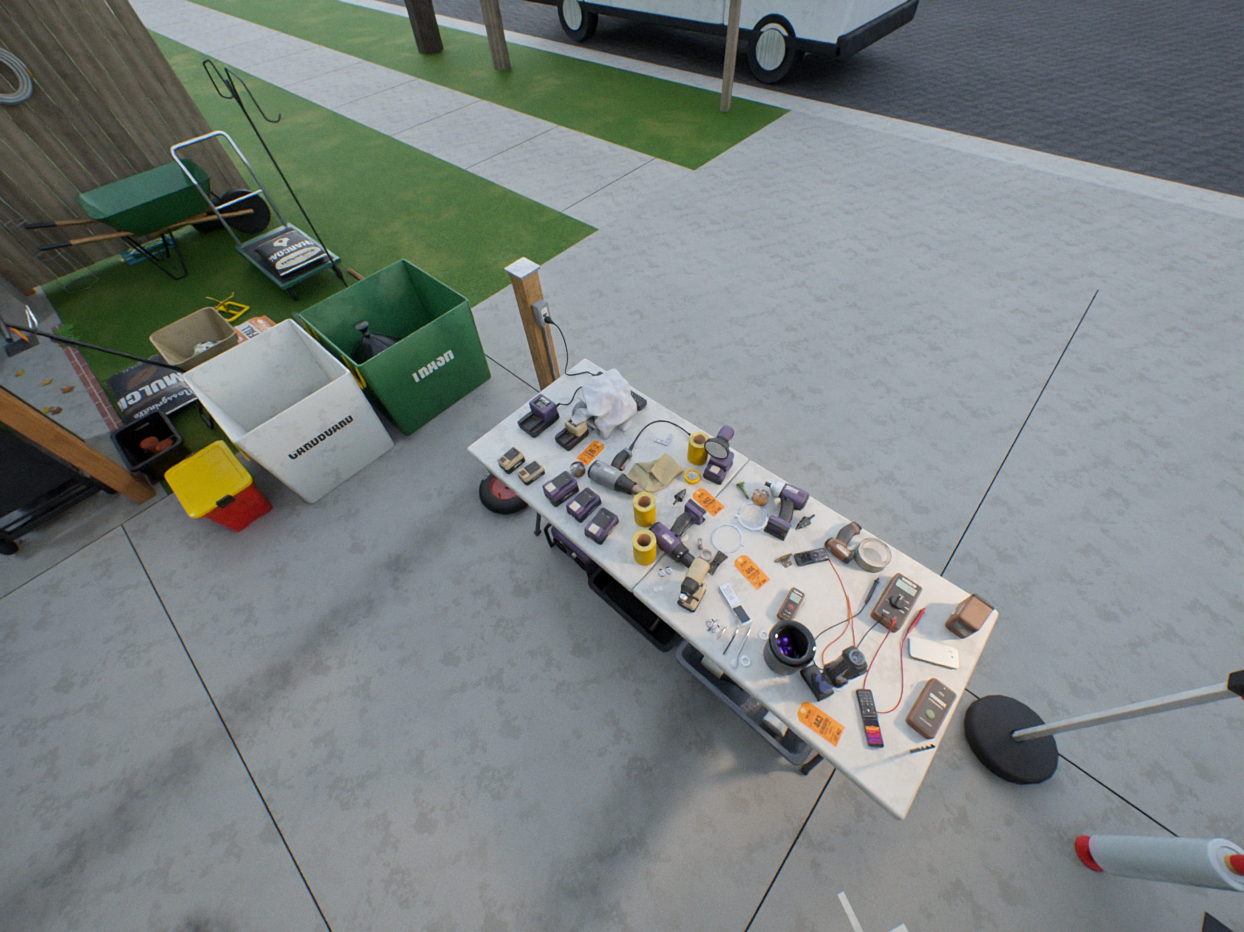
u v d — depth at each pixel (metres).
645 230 4.341
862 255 3.952
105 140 4.072
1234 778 1.832
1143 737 1.922
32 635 2.395
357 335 3.145
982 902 1.666
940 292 3.623
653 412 2.083
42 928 1.745
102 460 2.586
